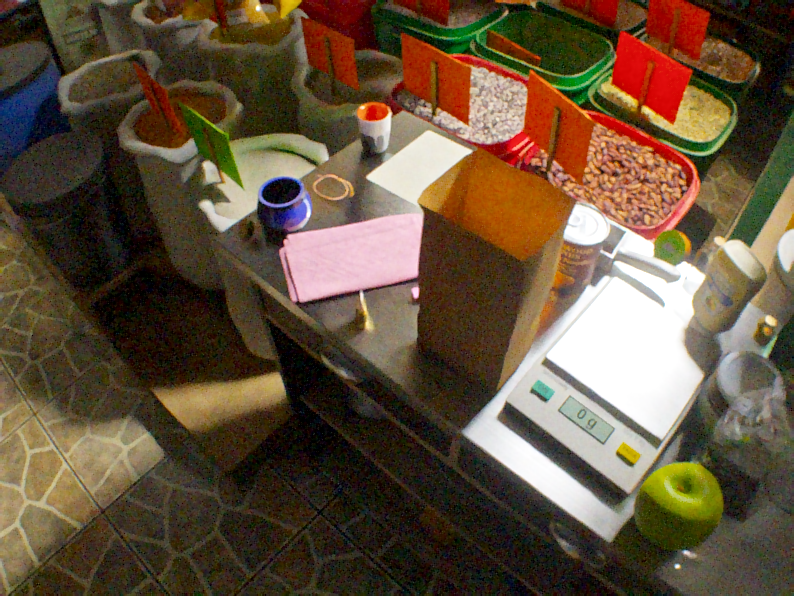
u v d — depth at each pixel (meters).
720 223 2.243
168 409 1.598
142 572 1.416
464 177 0.601
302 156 1.418
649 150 1.273
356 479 1.501
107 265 1.616
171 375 1.661
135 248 1.730
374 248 0.839
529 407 0.668
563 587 1.020
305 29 1.441
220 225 1.217
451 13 1.707
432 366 0.728
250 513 1.534
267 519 1.525
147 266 1.781
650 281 0.814
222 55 1.597
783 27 2.592
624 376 0.665
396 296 0.796
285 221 0.835
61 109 1.535
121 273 1.682
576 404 0.656
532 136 1.221
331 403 1.268
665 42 1.558
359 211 0.899
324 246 0.843
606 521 0.603
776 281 0.875
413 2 1.624
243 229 0.843
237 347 1.724
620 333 0.703
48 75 1.712
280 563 1.450
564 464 0.646
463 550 1.385
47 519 1.488
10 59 1.691
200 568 1.433
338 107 1.479
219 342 1.734
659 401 0.643
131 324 1.773
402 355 0.738
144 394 1.757
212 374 1.665
